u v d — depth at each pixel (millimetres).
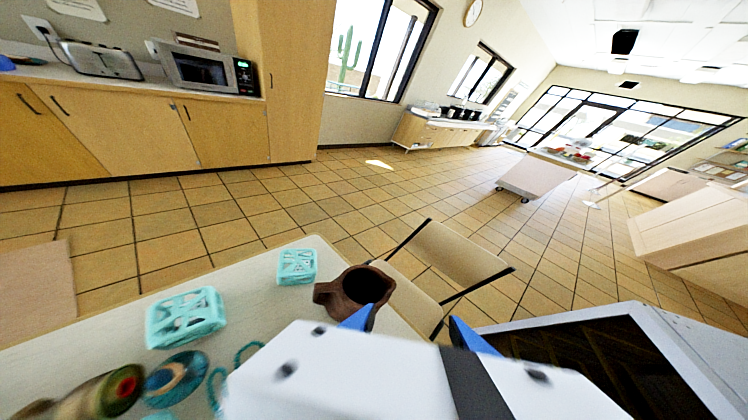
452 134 4202
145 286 986
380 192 2328
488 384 58
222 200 1633
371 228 1739
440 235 759
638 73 4781
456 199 2611
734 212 1997
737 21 2300
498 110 4912
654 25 2766
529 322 824
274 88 1599
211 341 367
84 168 1332
